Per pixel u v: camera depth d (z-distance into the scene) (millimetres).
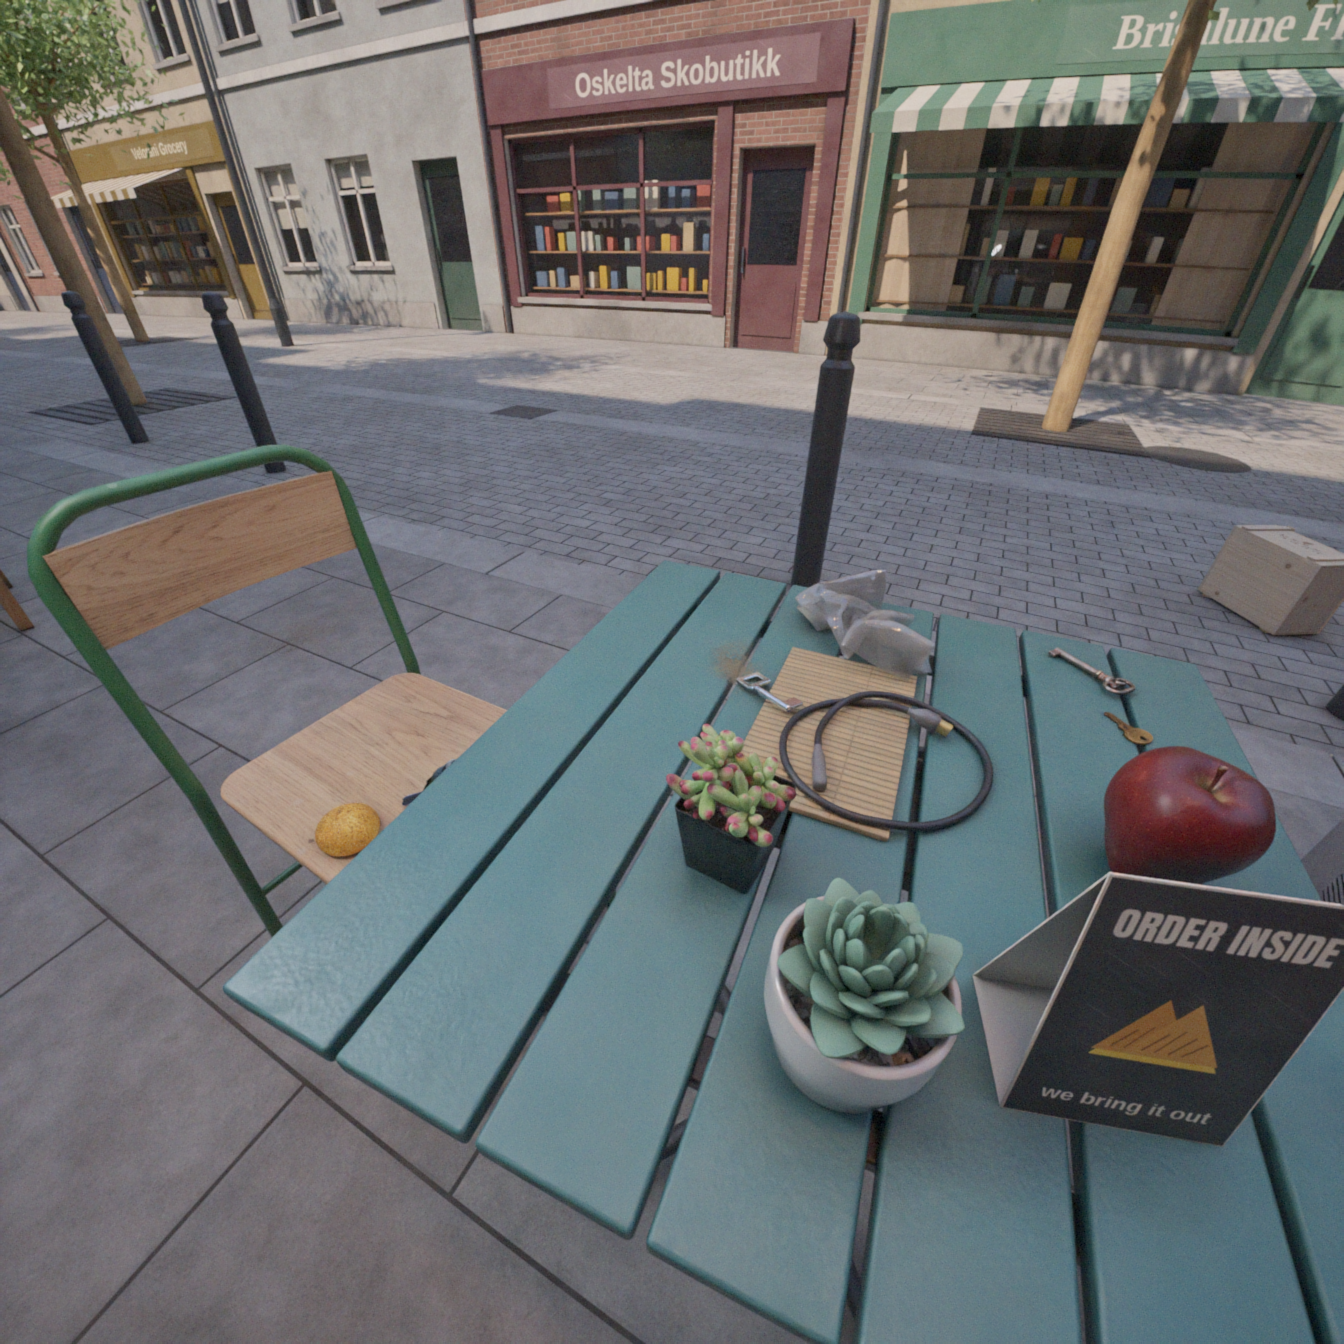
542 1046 286
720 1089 272
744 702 513
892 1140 256
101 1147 798
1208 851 309
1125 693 521
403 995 305
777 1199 239
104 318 4690
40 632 1928
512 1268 714
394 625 965
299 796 761
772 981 251
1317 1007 215
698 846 351
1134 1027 234
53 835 1243
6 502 2988
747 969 319
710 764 315
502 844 395
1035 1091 257
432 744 847
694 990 310
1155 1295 213
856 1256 727
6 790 1346
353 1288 693
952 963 250
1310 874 1118
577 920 342
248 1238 727
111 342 4763
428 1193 773
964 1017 299
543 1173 245
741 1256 224
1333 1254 220
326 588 2204
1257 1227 228
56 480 3290
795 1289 216
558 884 362
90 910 1101
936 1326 208
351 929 334
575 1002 304
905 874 406
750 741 465
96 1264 698
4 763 1419
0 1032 915
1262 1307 209
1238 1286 214
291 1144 812
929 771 446
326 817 691
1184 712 508
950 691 530
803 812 407
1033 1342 204
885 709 500
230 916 1100
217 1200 757
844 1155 251
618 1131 258
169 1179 773
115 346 4797
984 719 498
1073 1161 258
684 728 484
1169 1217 232
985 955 326
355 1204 760
